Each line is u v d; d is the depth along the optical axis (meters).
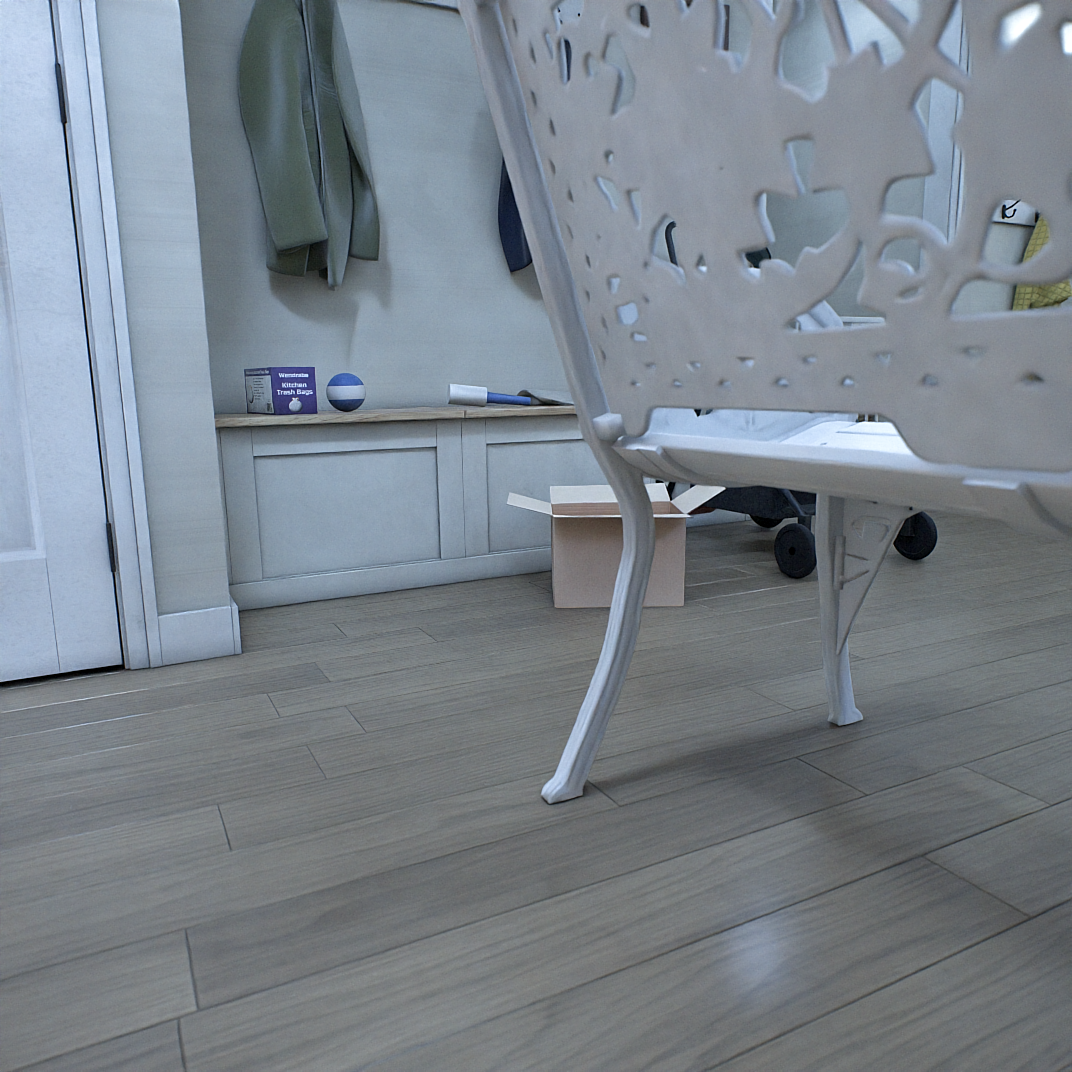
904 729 1.279
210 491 1.633
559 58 0.818
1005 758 1.177
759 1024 0.701
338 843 0.989
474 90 2.469
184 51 2.123
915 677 1.499
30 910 0.872
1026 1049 0.670
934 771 1.142
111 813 1.069
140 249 1.515
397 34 2.347
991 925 0.821
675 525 1.959
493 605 2.035
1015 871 0.909
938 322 0.579
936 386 0.602
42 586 1.530
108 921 0.852
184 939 0.822
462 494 2.244
